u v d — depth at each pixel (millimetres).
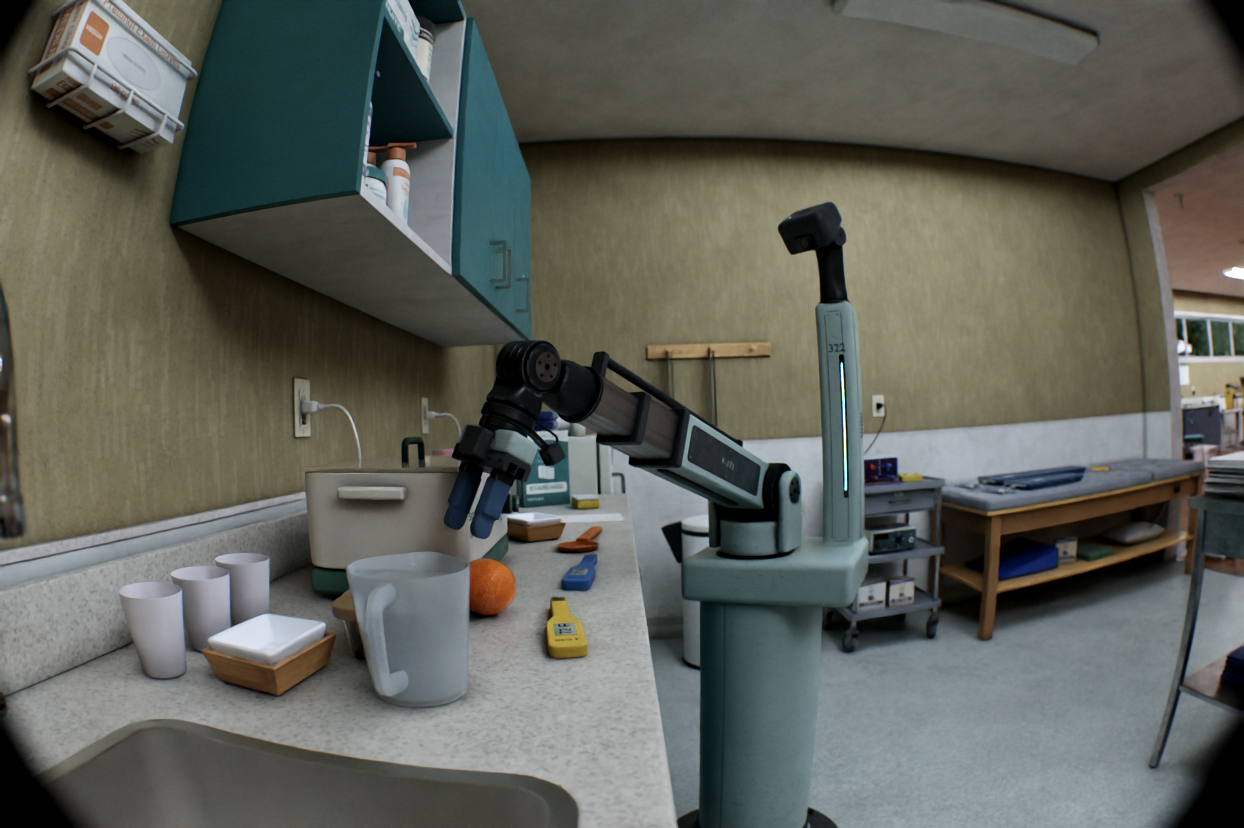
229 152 726
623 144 3435
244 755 376
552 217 3410
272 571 931
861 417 1339
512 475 783
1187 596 2335
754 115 3142
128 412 640
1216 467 1145
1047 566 2764
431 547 844
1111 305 3426
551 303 3387
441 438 2260
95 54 421
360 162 733
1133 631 2180
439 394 2258
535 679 591
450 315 1667
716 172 3432
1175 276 7311
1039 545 2911
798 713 1223
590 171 3426
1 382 172
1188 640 1131
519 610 842
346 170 725
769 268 3407
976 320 3406
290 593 864
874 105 2929
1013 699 1929
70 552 489
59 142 457
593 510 1868
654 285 3396
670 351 3273
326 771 377
